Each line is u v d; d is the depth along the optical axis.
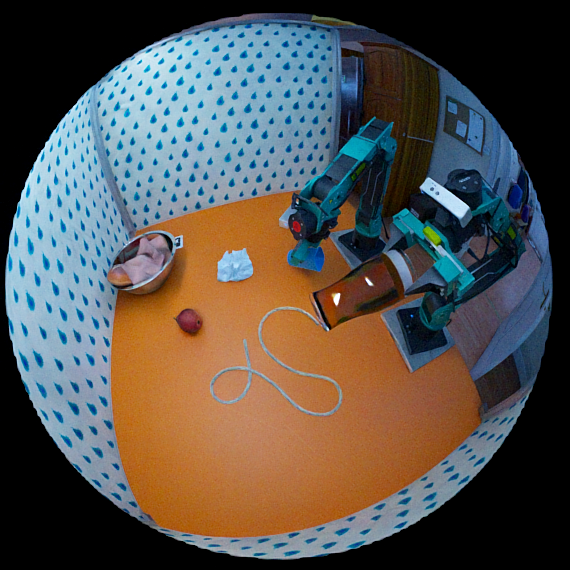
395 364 0.555
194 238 0.903
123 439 0.418
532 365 0.801
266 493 0.364
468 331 1.452
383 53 1.002
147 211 0.933
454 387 0.481
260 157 0.924
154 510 0.276
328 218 0.527
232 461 0.419
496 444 0.151
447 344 0.555
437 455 0.363
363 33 0.990
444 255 0.275
